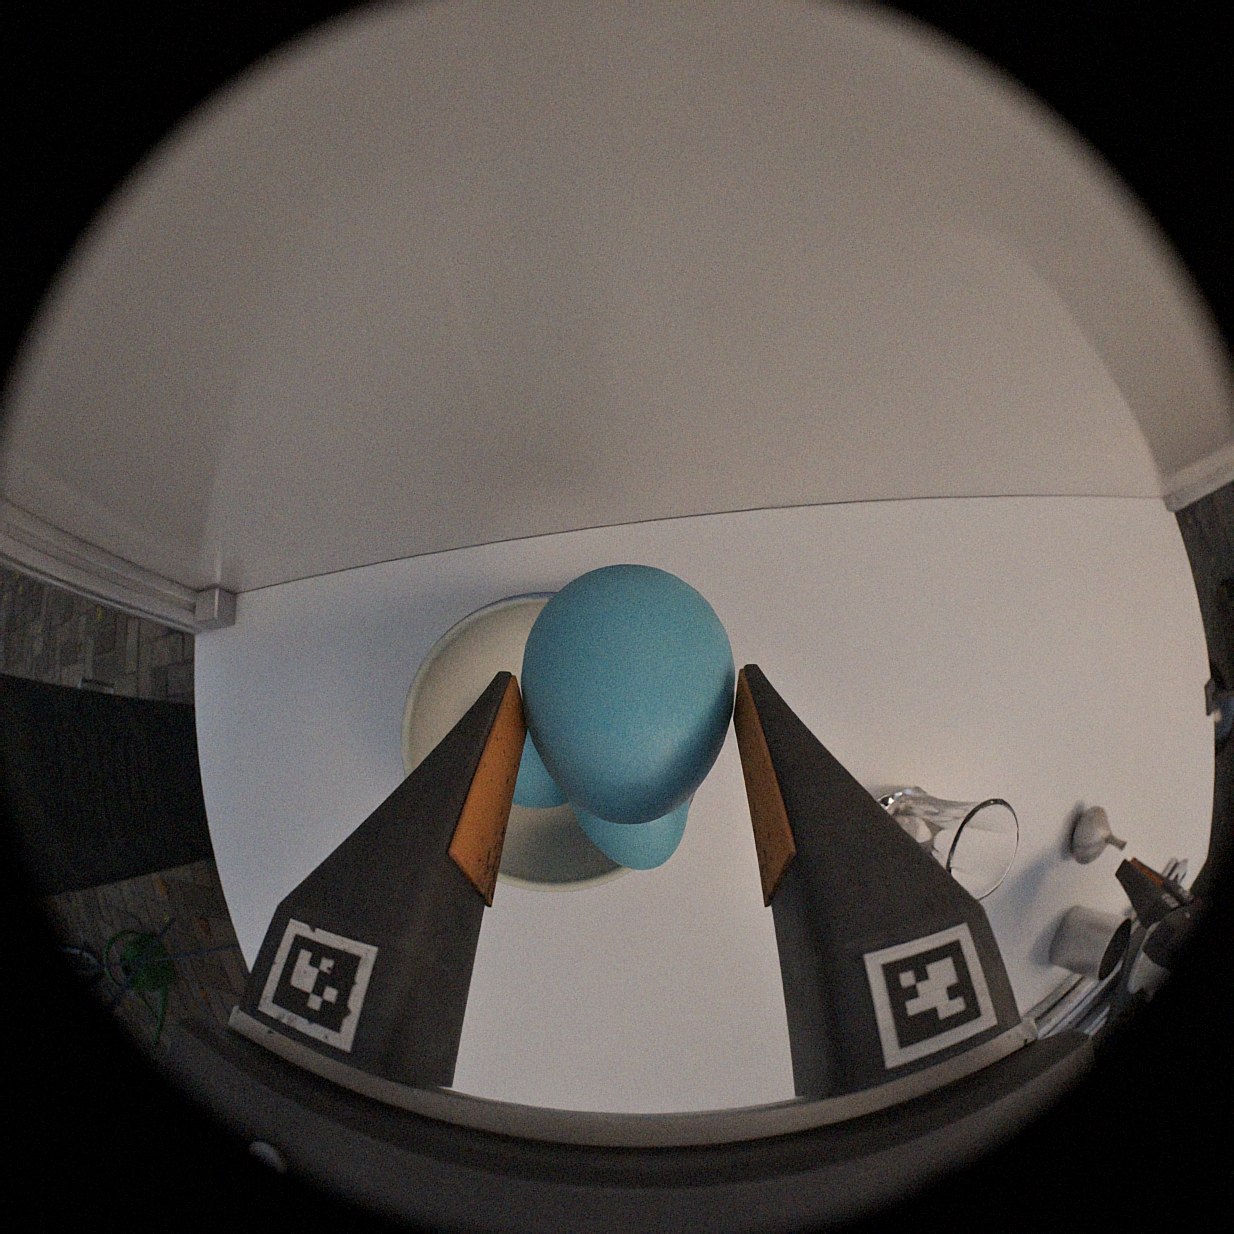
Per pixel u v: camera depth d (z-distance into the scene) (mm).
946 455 272
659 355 166
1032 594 339
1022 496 367
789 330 155
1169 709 321
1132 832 279
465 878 71
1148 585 364
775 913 71
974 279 114
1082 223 65
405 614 305
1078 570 353
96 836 437
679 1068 231
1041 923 258
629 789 91
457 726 95
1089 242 72
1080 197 54
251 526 215
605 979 252
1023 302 119
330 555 281
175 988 683
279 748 275
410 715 225
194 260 63
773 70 51
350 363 132
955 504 354
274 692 285
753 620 317
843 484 310
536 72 51
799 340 161
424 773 82
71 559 138
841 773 76
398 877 60
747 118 67
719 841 281
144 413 103
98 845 433
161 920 763
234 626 294
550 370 165
